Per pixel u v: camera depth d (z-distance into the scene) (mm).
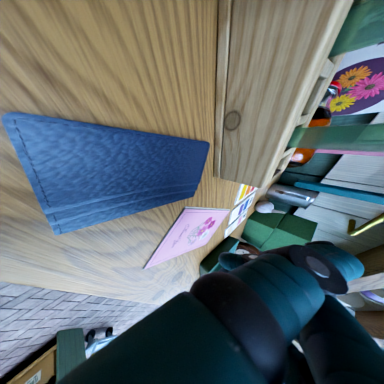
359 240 401
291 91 62
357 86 166
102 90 50
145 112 64
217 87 84
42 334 1235
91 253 84
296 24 50
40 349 1315
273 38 56
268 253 51
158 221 115
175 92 69
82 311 1458
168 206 114
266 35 57
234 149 102
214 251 310
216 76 81
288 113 67
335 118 303
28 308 1013
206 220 186
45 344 1326
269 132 79
